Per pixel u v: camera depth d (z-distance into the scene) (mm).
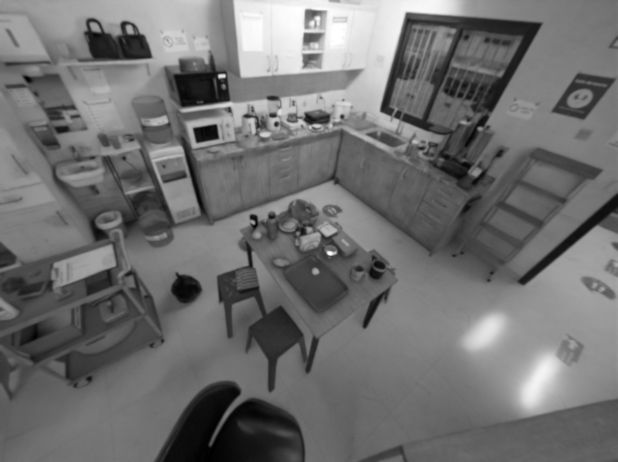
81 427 1537
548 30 1857
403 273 2608
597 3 1643
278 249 1775
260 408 1224
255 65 2434
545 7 1831
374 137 3266
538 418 912
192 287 2131
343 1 2623
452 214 2425
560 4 1770
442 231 2577
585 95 1818
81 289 1336
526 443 855
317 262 1703
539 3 1848
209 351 1913
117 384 1716
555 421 909
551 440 866
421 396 1779
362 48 3040
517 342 2125
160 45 2178
